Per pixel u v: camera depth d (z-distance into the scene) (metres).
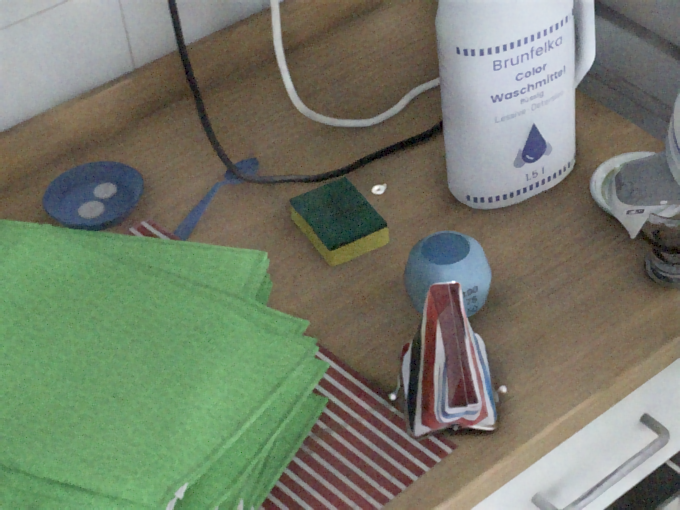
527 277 1.354
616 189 1.164
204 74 1.550
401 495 1.168
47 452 1.038
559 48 1.354
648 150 1.492
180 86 1.535
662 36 1.549
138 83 1.496
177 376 1.107
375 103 1.545
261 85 1.566
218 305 1.170
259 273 1.215
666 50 1.564
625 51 1.604
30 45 1.404
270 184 1.447
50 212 1.385
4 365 1.102
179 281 1.187
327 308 1.321
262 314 1.181
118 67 1.486
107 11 1.448
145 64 1.507
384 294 1.335
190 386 1.100
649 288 1.345
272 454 1.168
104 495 1.037
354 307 1.323
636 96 1.625
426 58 1.605
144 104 1.513
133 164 1.467
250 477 1.129
